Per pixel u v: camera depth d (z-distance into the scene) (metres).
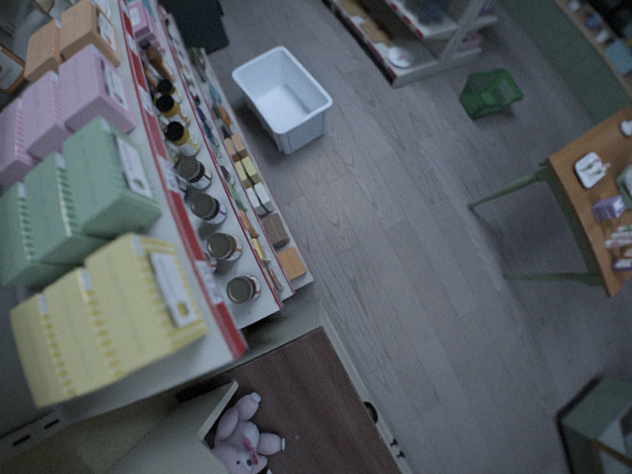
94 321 0.198
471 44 1.563
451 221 1.533
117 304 0.198
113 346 0.192
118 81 0.300
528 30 1.796
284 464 0.548
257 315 0.619
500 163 1.600
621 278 0.735
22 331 0.191
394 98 1.669
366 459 0.550
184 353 0.266
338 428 0.565
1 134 0.230
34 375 0.184
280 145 1.503
